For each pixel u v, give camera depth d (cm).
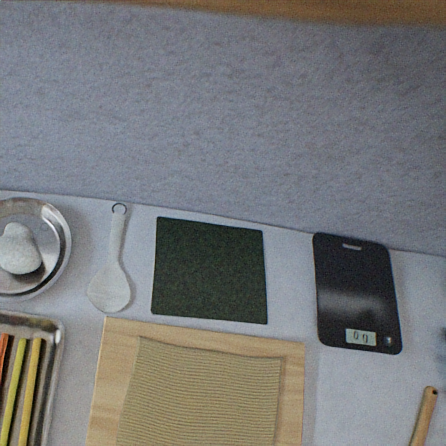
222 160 41.7
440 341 47.9
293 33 24.0
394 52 24.2
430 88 26.5
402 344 46.1
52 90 34.3
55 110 37.5
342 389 46.0
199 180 47.1
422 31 22.8
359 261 50.4
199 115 34.8
